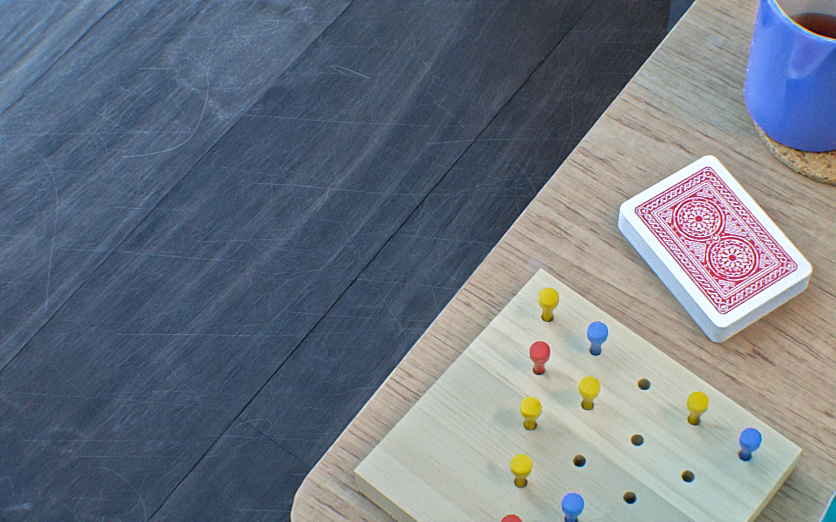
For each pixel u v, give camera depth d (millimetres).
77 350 1280
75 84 1428
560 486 726
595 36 1438
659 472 727
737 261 794
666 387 751
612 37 1437
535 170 1360
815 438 758
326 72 1425
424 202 1347
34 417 1248
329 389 1254
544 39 1437
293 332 1282
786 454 730
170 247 1330
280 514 1198
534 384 754
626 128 860
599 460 732
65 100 1419
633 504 719
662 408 745
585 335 767
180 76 1428
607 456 733
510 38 1439
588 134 859
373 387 1254
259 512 1199
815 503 740
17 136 1399
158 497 1208
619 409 746
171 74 1430
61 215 1351
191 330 1286
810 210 828
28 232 1343
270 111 1403
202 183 1364
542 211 833
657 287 806
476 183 1355
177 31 1457
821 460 751
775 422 763
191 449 1229
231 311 1295
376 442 765
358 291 1302
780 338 788
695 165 826
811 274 807
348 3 1468
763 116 836
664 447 734
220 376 1263
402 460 735
